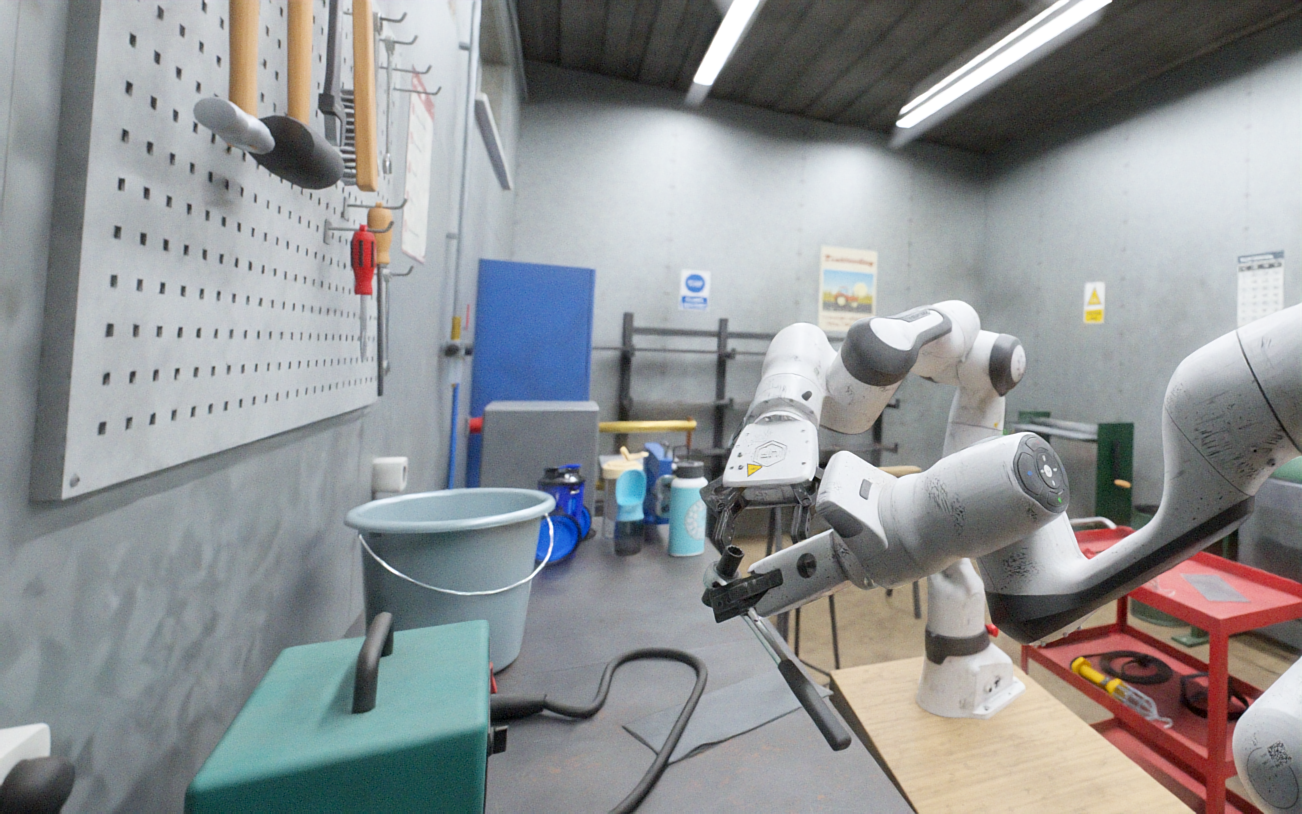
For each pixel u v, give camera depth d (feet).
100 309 1.730
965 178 21.359
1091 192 17.284
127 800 2.065
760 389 2.932
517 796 2.751
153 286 1.949
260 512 2.896
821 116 19.079
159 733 2.219
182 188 2.067
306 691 2.276
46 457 1.621
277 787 1.876
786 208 18.639
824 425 3.201
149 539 2.103
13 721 1.600
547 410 8.111
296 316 3.012
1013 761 3.776
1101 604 1.949
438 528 3.423
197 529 2.387
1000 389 4.269
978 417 4.419
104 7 1.682
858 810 2.742
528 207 15.755
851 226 19.534
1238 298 13.371
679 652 4.014
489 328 9.793
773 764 3.027
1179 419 1.813
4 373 1.517
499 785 2.815
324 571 3.770
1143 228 15.668
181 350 2.112
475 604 3.594
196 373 2.216
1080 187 17.664
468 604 3.571
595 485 8.369
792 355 3.059
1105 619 13.027
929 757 3.784
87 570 1.828
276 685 2.308
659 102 17.124
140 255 1.881
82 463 1.696
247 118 1.912
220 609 2.588
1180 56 14.603
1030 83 16.303
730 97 17.894
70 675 1.785
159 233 1.963
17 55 1.503
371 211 3.607
